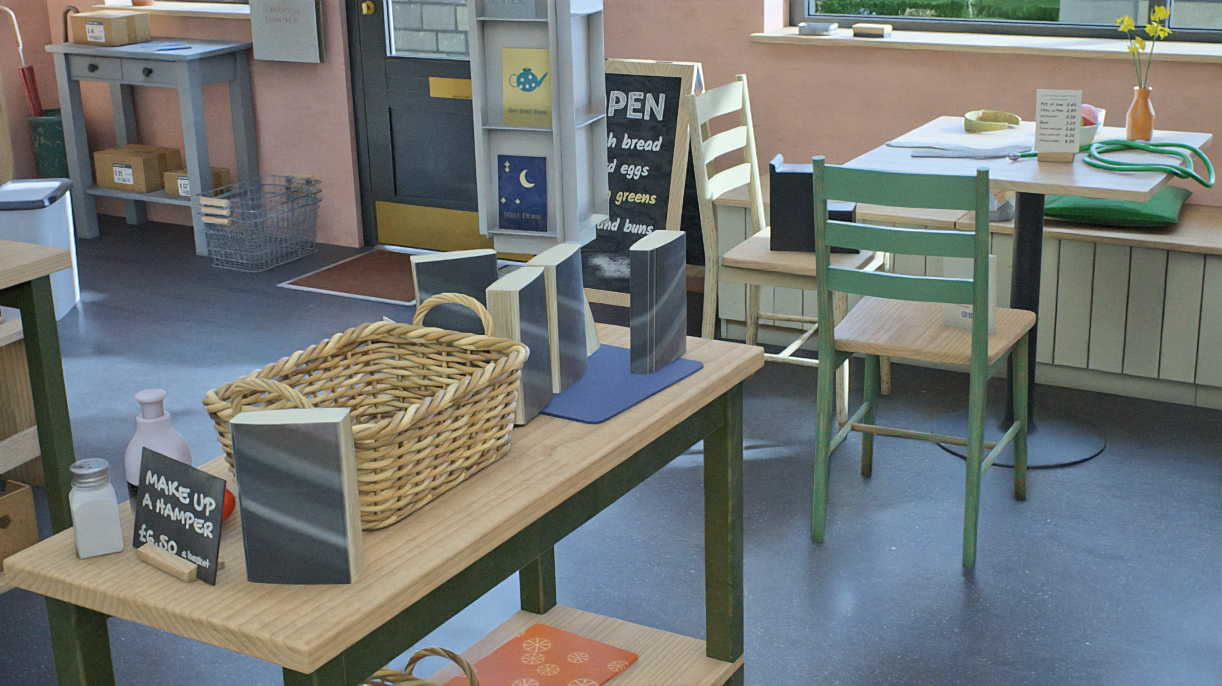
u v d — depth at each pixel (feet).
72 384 15.562
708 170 16.693
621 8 17.451
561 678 7.841
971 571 11.203
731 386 7.384
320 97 19.919
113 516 5.624
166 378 15.652
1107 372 14.440
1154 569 11.151
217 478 5.357
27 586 5.607
